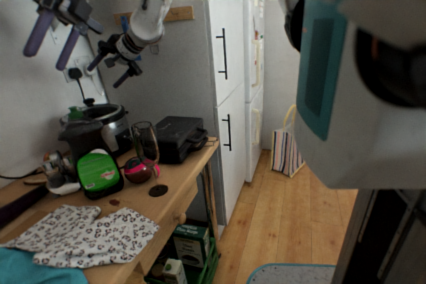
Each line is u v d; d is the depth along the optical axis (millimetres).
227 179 1212
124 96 1075
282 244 1346
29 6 777
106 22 920
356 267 611
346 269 670
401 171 265
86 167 612
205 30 817
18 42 757
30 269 464
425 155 238
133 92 1047
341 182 294
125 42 675
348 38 235
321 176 325
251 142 1667
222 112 1022
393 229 454
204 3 783
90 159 610
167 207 620
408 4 96
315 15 298
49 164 642
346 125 259
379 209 500
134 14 625
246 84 1444
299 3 435
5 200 689
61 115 918
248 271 1215
